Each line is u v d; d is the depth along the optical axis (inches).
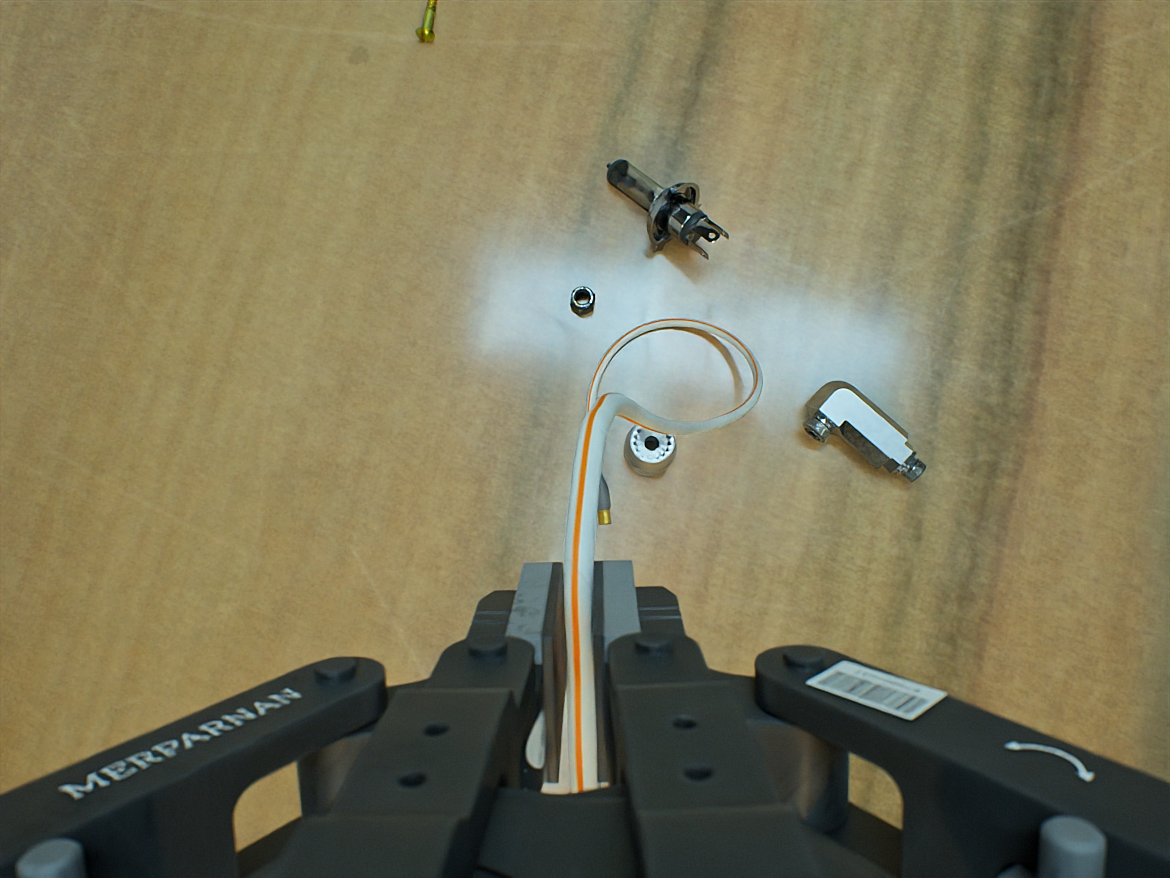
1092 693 20.90
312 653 21.40
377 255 22.74
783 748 4.31
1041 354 22.03
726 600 21.37
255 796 20.98
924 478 21.67
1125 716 20.81
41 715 21.33
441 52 23.47
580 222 22.74
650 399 22.08
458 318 22.47
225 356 22.46
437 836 2.69
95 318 22.67
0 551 21.90
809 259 22.49
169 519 21.92
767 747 4.34
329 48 23.55
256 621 21.54
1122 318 22.11
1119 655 21.00
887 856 4.21
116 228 22.99
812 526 21.57
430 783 3.15
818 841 3.16
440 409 22.16
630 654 4.65
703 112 23.08
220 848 3.78
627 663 4.54
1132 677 20.93
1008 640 21.11
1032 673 20.99
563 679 6.02
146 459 22.14
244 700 4.27
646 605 5.87
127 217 23.02
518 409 22.11
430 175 23.00
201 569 21.74
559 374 22.21
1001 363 22.02
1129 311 22.13
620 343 22.08
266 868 3.13
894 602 21.28
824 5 23.43
